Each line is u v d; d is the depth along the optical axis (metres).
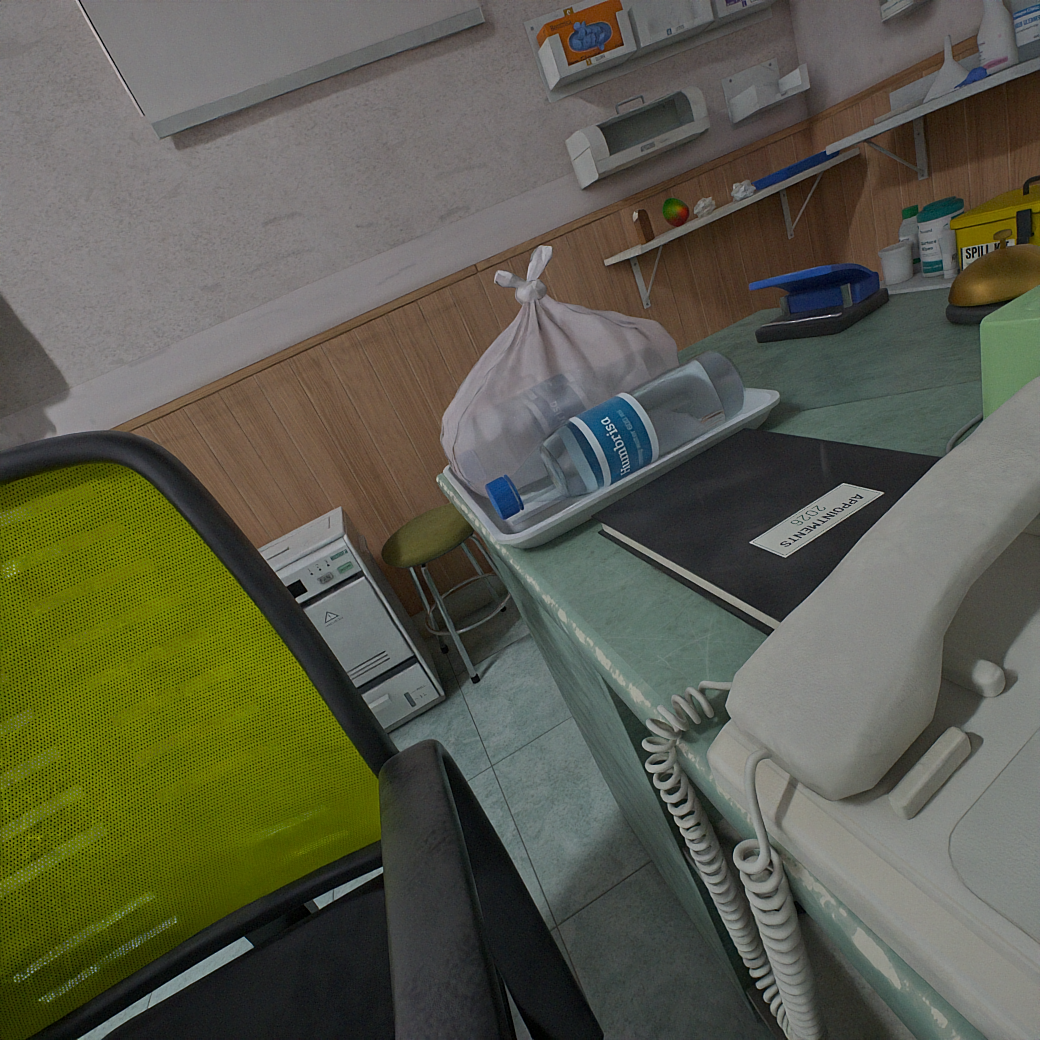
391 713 1.457
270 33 1.273
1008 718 0.147
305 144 1.375
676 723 0.217
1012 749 0.141
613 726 0.522
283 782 0.512
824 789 0.145
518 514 0.496
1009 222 1.264
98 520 0.461
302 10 1.281
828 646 0.155
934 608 0.147
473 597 1.879
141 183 1.290
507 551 0.451
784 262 1.920
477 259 1.588
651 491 0.399
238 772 0.505
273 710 0.500
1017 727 0.144
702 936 0.776
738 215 1.812
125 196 1.287
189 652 0.493
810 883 0.164
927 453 0.330
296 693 0.492
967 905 0.124
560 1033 0.446
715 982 0.740
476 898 0.305
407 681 1.446
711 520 0.331
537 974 0.461
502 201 1.567
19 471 0.435
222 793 0.507
